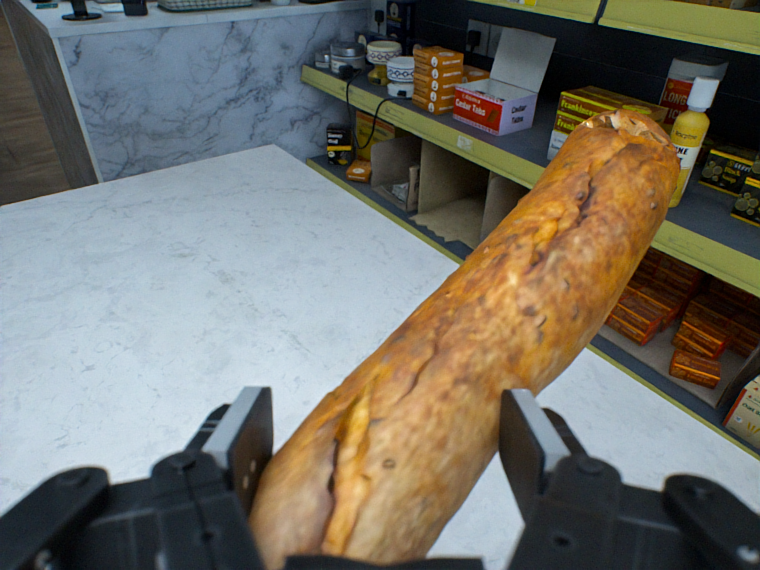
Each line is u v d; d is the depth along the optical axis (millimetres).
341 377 592
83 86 1338
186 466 102
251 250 804
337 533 122
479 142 1124
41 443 513
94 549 96
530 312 163
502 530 450
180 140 1547
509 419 138
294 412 550
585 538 77
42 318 666
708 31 712
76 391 568
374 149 1557
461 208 1518
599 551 75
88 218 876
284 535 120
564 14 866
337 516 124
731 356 1032
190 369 598
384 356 156
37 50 1639
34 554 80
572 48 1304
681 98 922
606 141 216
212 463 105
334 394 159
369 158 1743
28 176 2821
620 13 800
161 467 103
